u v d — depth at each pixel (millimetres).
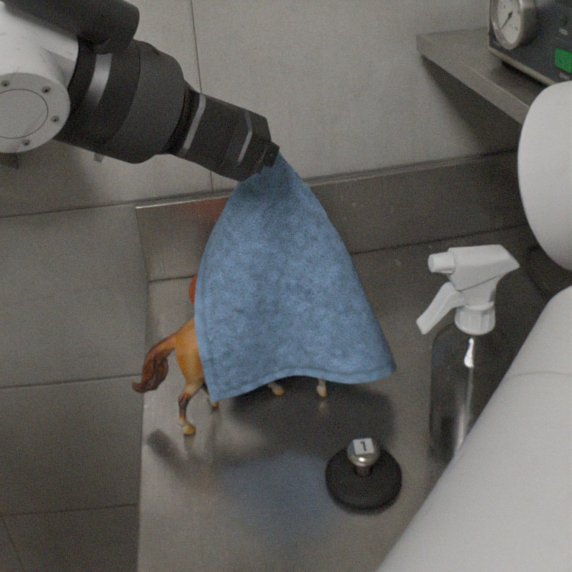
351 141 886
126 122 434
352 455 537
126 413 983
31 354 934
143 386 627
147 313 829
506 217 931
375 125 883
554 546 82
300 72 850
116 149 449
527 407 107
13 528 1041
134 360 954
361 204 897
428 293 813
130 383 966
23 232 875
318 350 602
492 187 913
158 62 458
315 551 490
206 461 593
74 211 873
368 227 909
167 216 872
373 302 808
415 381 668
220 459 594
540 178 190
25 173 850
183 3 808
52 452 994
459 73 694
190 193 883
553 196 186
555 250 193
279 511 531
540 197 190
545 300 768
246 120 490
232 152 489
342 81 859
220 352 592
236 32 826
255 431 625
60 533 1054
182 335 607
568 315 120
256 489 557
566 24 520
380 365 603
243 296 585
